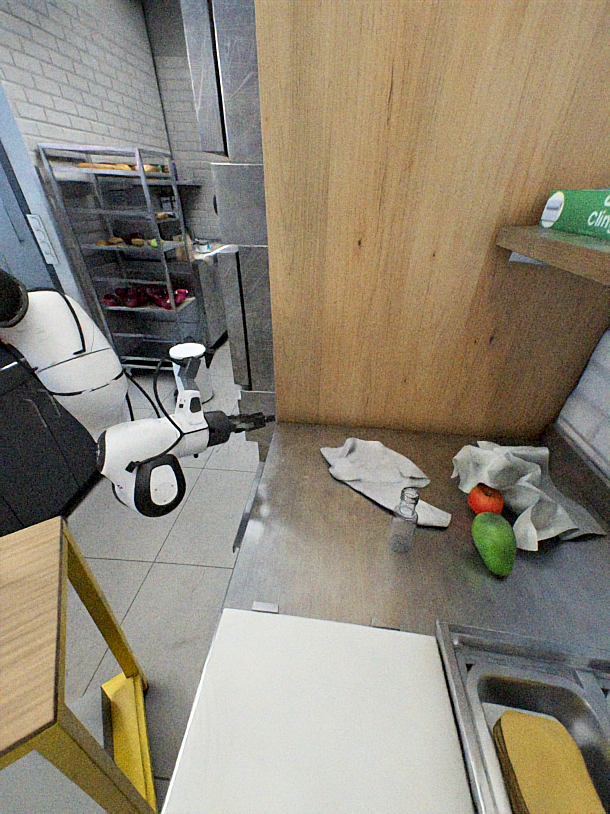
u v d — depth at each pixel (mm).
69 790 854
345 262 721
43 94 2251
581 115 575
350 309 774
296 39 561
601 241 460
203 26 585
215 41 609
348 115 600
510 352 791
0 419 1383
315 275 742
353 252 710
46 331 508
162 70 3452
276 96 598
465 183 632
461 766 398
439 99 579
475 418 896
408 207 659
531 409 864
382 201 658
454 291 731
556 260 478
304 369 871
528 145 599
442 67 560
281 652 480
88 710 967
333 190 657
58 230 2369
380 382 868
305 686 450
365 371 855
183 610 1402
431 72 564
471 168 621
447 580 586
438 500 728
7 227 2404
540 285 710
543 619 542
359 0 534
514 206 644
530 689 486
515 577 595
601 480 709
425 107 585
